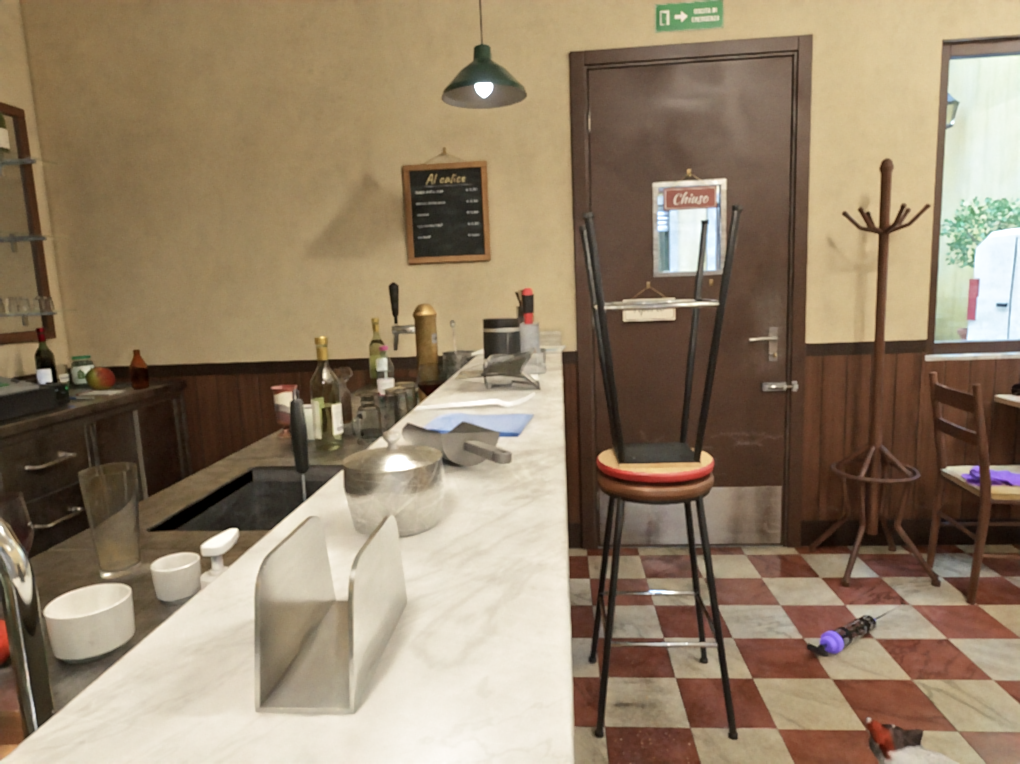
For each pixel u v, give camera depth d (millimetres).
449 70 3013
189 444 3370
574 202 3042
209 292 3257
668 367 3137
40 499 2407
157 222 3225
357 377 3264
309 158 3122
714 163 2984
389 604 412
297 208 3161
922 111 2886
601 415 3196
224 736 327
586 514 3260
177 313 3286
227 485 1517
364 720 335
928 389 3060
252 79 3088
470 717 334
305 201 3153
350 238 3163
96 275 3289
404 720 334
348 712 340
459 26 2982
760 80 2918
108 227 3248
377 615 385
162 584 894
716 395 3138
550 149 3031
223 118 3125
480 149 3055
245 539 1144
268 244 3198
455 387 1463
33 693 450
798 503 3170
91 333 3337
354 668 342
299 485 1636
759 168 2973
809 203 2978
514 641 404
